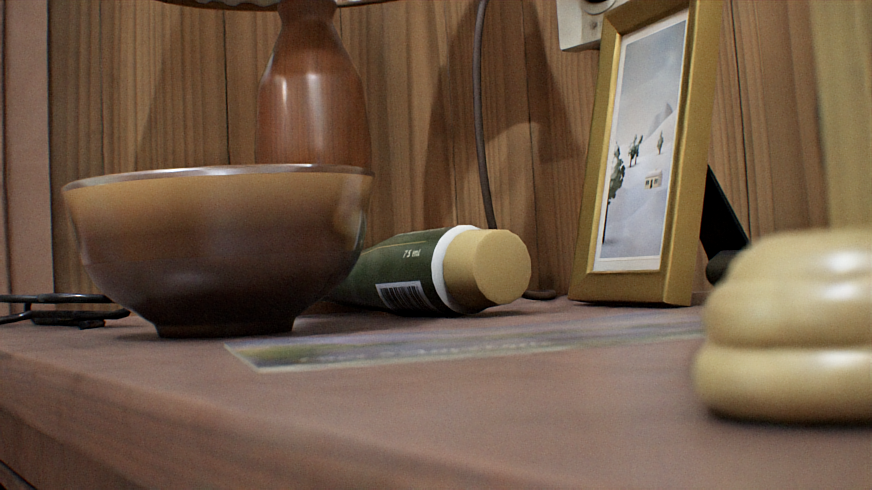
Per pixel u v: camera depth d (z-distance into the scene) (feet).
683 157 1.555
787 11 1.905
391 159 3.090
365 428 0.563
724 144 2.053
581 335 1.093
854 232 0.478
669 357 0.837
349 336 1.269
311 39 2.202
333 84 2.179
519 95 2.589
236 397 0.731
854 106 0.512
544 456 0.453
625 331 1.112
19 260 2.457
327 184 1.412
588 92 2.381
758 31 1.967
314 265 1.426
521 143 2.589
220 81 2.877
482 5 2.008
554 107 2.482
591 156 1.854
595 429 0.515
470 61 2.752
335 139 2.165
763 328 0.477
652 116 1.700
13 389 1.260
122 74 2.752
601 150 1.840
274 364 0.935
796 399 0.458
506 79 2.629
